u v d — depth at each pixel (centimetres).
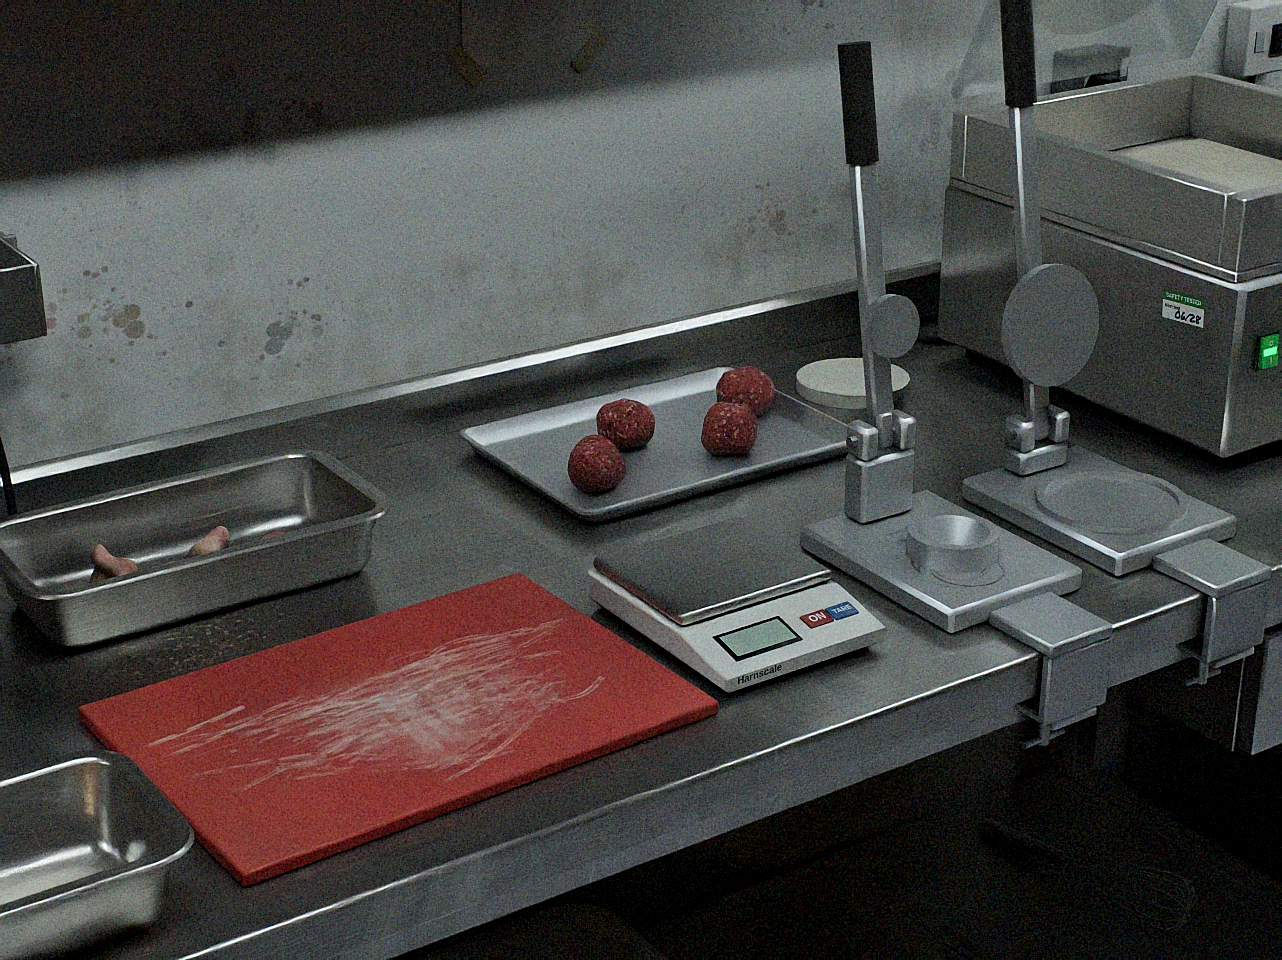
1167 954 251.6
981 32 243.4
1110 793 283.7
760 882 265.1
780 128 231.9
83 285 193.5
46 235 190.0
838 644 172.8
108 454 198.4
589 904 254.5
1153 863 268.8
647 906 260.0
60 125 187.4
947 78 242.9
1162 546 189.4
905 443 191.7
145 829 143.5
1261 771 280.8
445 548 193.3
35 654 175.1
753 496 203.7
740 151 229.9
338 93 201.3
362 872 146.5
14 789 145.4
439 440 216.3
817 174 236.9
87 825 148.2
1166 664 190.5
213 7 191.6
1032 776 287.6
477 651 172.9
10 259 144.5
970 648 175.9
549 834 151.5
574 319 225.0
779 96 230.4
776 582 176.8
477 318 218.2
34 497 195.1
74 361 195.4
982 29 243.4
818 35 230.6
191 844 138.3
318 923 142.6
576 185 219.6
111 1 186.3
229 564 179.2
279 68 197.1
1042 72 250.8
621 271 226.4
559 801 154.7
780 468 207.9
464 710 164.3
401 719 163.0
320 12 197.5
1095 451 213.6
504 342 221.1
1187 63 263.9
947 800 284.9
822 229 240.0
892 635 178.0
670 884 261.0
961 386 229.9
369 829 149.4
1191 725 206.5
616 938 225.4
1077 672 176.6
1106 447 214.5
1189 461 211.3
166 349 200.1
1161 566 188.3
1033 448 201.3
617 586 179.0
